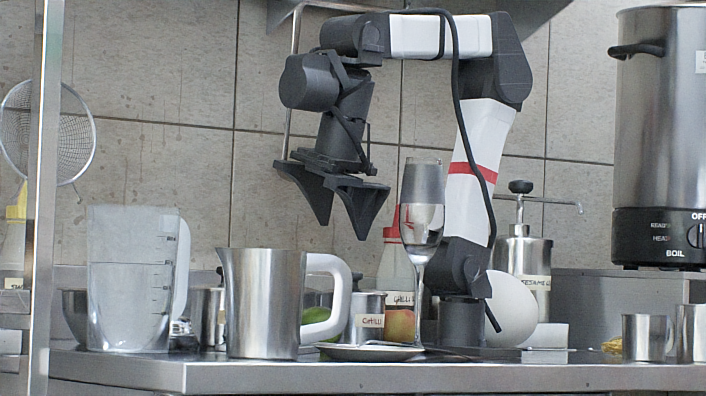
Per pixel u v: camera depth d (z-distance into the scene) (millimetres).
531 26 3037
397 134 2988
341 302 2270
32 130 2168
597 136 3253
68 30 2636
